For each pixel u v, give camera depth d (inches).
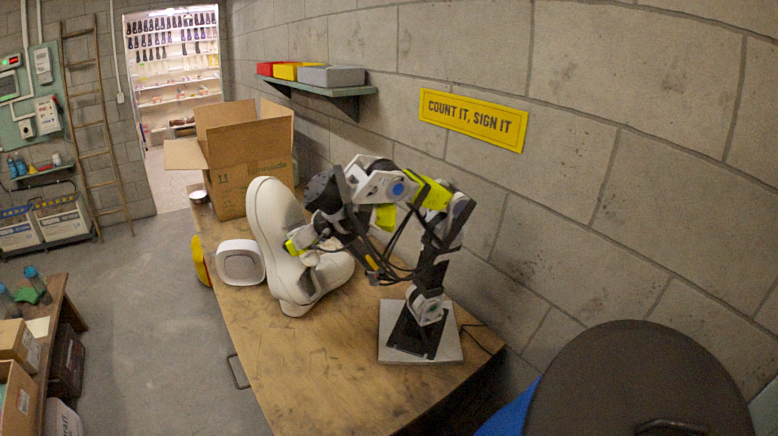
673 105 10.35
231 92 113.94
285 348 27.22
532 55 19.17
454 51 25.92
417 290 25.43
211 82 207.20
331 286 34.63
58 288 50.51
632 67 12.43
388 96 36.06
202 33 189.20
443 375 23.13
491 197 25.82
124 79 91.76
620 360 9.52
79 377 43.53
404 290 34.42
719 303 7.11
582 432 7.00
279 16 59.59
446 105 28.35
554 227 20.23
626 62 12.72
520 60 20.25
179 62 190.65
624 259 14.66
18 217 74.98
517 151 22.39
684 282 10.01
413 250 37.71
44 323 40.49
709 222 8.57
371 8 34.56
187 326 64.95
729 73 6.21
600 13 13.29
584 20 14.54
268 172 50.39
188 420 42.19
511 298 24.83
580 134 17.14
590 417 7.49
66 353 42.97
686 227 10.19
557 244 20.07
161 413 42.40
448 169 30.10
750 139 5.53
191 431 40.09
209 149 43.37
